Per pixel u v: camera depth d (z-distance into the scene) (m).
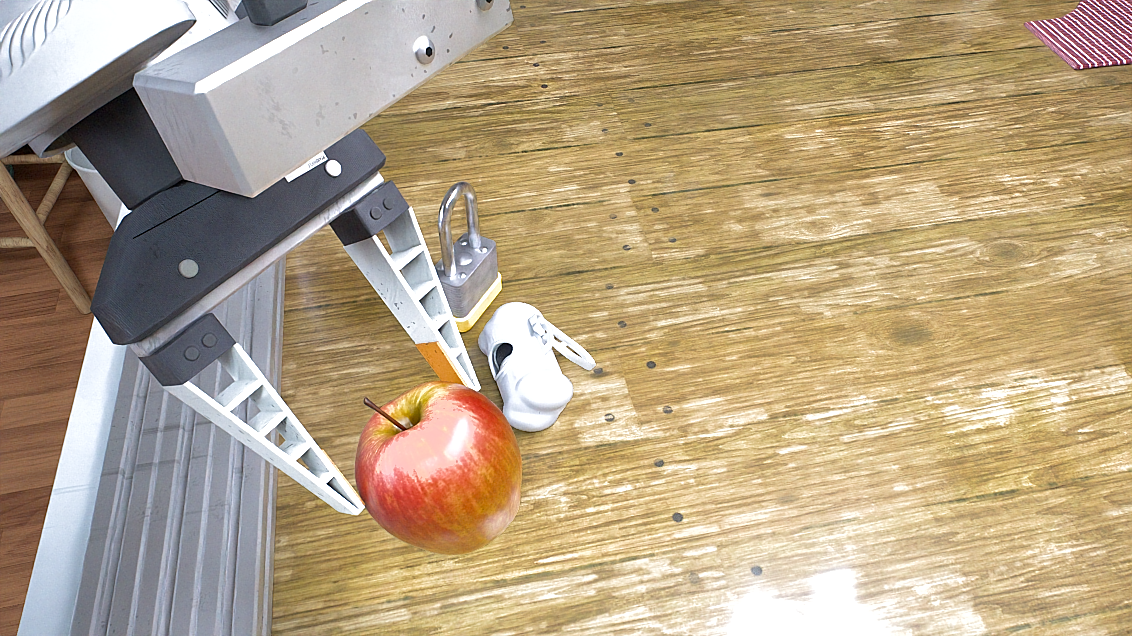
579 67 0.810
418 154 0.719
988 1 0.898
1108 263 0.630
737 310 0.598
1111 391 0.550
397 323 0.589
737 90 0.784
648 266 0.627
